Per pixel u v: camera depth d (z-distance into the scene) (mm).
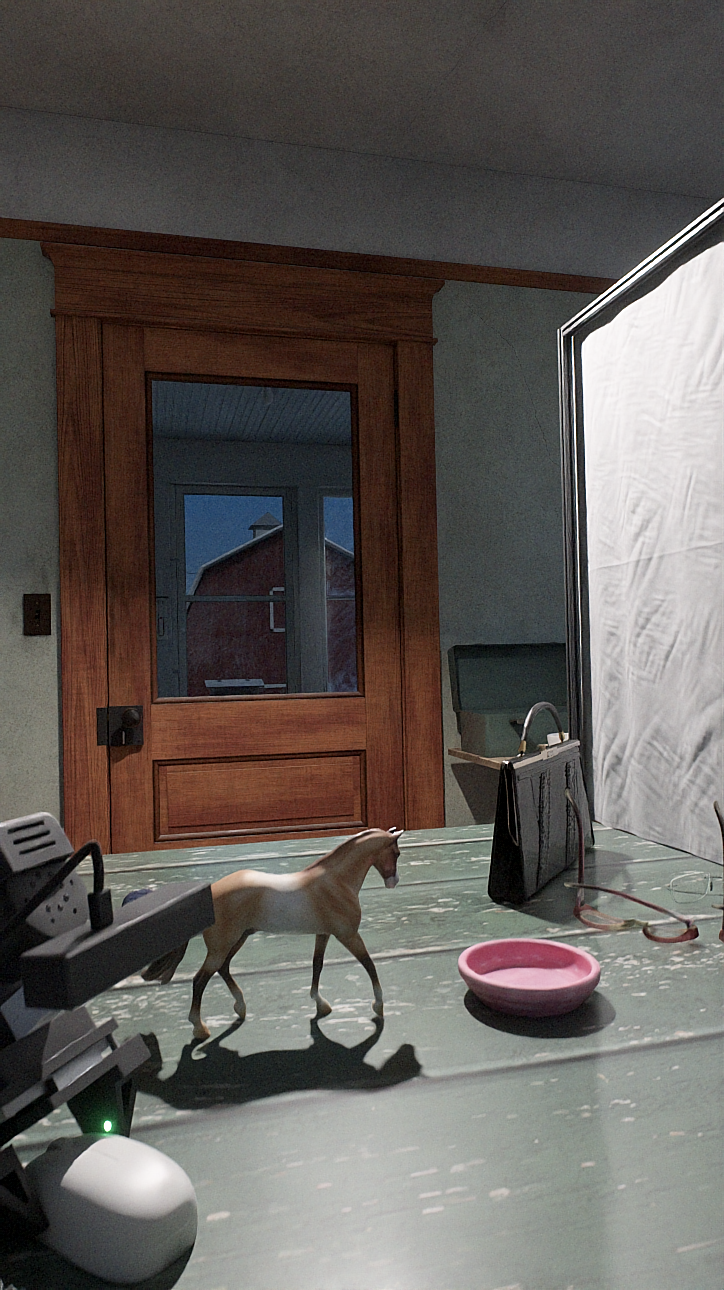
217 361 2393
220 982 782
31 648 2255
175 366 2364
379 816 2483
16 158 2271
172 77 2170
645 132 2444
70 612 2262
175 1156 507
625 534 1391
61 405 2267
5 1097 421
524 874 1011
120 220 2335
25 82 2176
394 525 2513
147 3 1926
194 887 484
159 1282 404
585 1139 515
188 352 2374
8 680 2239
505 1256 416
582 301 2683
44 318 2281
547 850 1091
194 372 2376
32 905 402
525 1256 415
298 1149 511
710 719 1193
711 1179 473
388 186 2530
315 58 2114
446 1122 537
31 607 2253
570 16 1994
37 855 468
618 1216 443
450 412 2564
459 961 741
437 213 2567
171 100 2259
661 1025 670
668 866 1170
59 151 2299
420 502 2513
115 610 2310
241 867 1220
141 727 2302
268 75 2171
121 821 2303
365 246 2508
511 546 2605
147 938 434
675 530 1265
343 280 2453
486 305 2601
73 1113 500
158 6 1935
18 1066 443
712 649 1186
